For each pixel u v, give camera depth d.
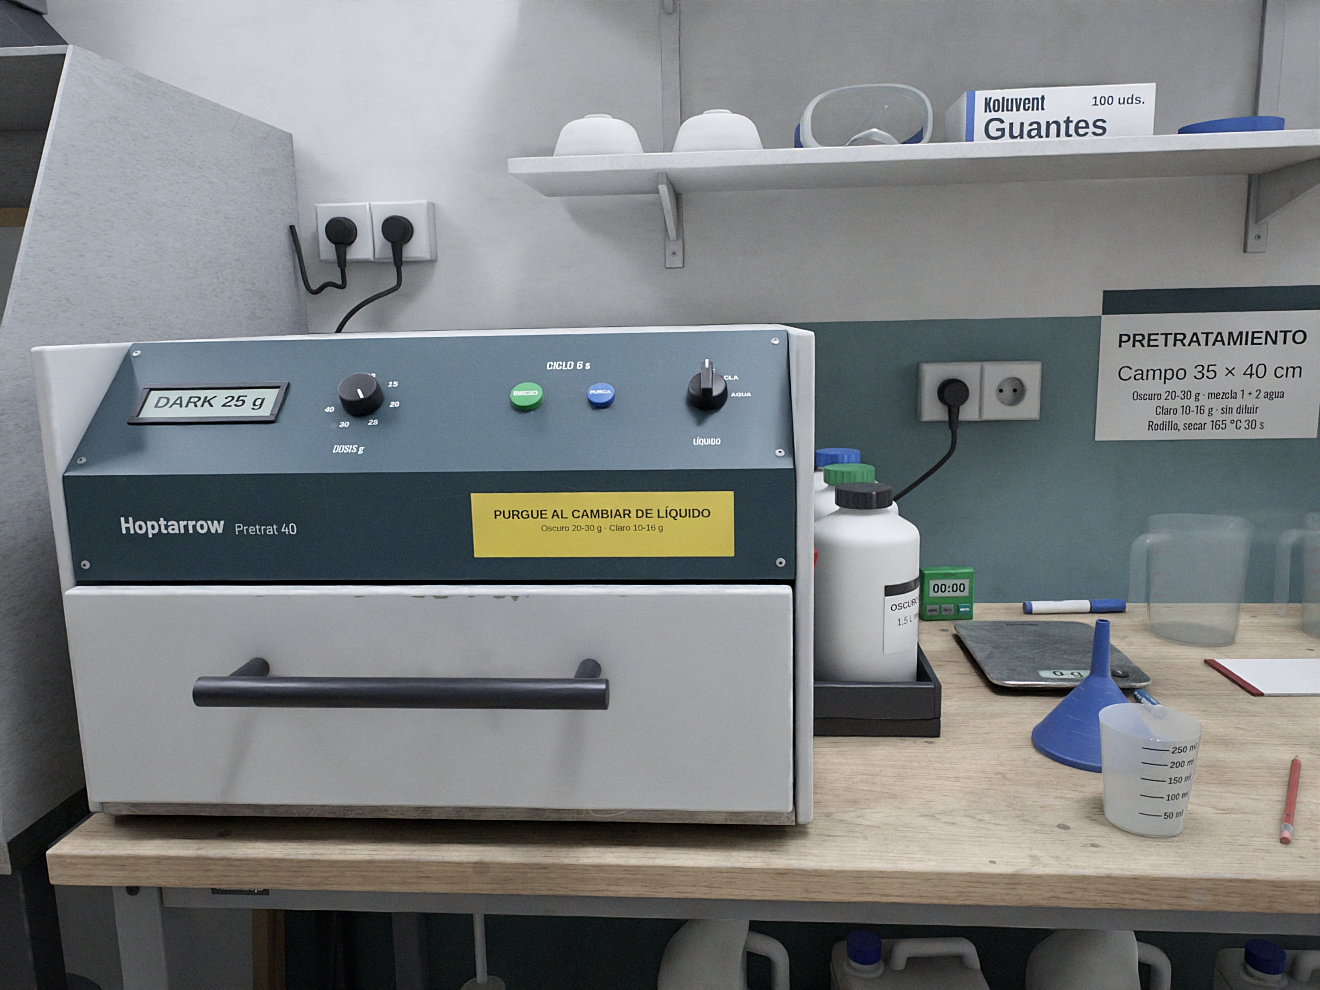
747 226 1.399
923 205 1.377
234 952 1.537
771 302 1.415
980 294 1.392
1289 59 1.312
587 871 0.765
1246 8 1.305
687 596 0.737
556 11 1.369
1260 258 1.356
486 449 0.766
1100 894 0.737
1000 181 1.337
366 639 0.762
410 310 1.455
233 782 0.791
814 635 1.010
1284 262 1.355
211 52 1.412
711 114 1.206
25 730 0.875
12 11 1.324
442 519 0.762
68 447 0.787
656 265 1.418
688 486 0.743
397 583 1.089
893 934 1.569
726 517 0.744
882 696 0.964
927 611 1.330
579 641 0.749
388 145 1.416
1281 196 1.273
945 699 1.067
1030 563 1.451
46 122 1.263
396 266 1.386
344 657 0.766
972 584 1.328
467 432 0.778
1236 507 1.416
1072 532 1.439
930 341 1.408
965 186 1.368
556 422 0.778
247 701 0.712
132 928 0.838
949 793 0.859
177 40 1.413
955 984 1.252
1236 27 1.310
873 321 1.409
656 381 0.799
